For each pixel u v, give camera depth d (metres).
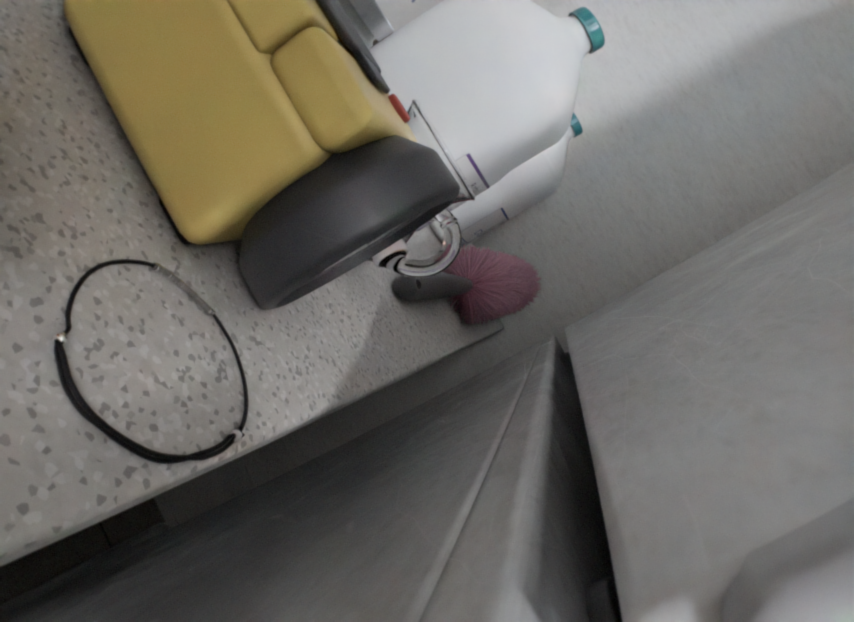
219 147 0.150
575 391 0.481
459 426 0.300
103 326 0.120
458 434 0.271
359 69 0.168
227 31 0.143
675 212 0.797
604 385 0.191
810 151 0.737
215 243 0.189
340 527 0.188
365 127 0.148
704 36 0.778
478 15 0.377
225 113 0.148
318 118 0.145
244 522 0.375
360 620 0.092
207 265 0.177
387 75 0.396
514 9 0.376
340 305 0.271
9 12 0.134
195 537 0.451
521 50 0.373
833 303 0.118
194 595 0.187
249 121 0.148
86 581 0.558
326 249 0.152
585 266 0.836
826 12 0.721
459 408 0.405
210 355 0.154
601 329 0.407
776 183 0.754
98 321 0.119
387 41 0.400
